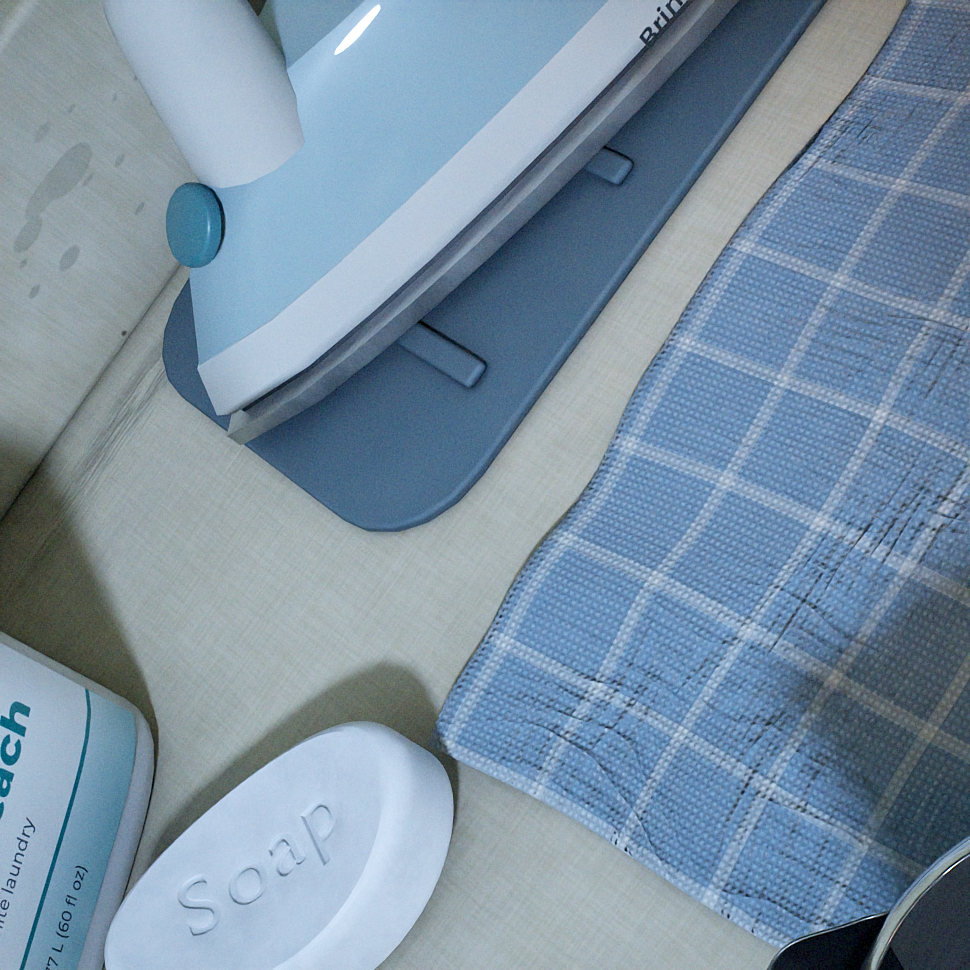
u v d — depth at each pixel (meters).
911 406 0.467
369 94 0.519
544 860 0.472
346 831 0.470
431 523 0.535
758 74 0.533
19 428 0.621
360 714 0.520
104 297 0.622
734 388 0.498
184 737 0.551
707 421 0.498
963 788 0.421
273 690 0.540
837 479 0.471
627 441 0.508
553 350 0.531
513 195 0.547
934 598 0.443
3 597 0.617
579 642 0.488
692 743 0.462
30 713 0.509
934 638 0.439
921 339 0.473
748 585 0.471
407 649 0.521
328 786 0.479
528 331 0.539
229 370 0.554
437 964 0.475
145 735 0.546
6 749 0.501
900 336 0.476
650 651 0.478
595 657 0.485
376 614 0.532
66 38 0.577
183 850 0.496
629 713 0.475
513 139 0.537
